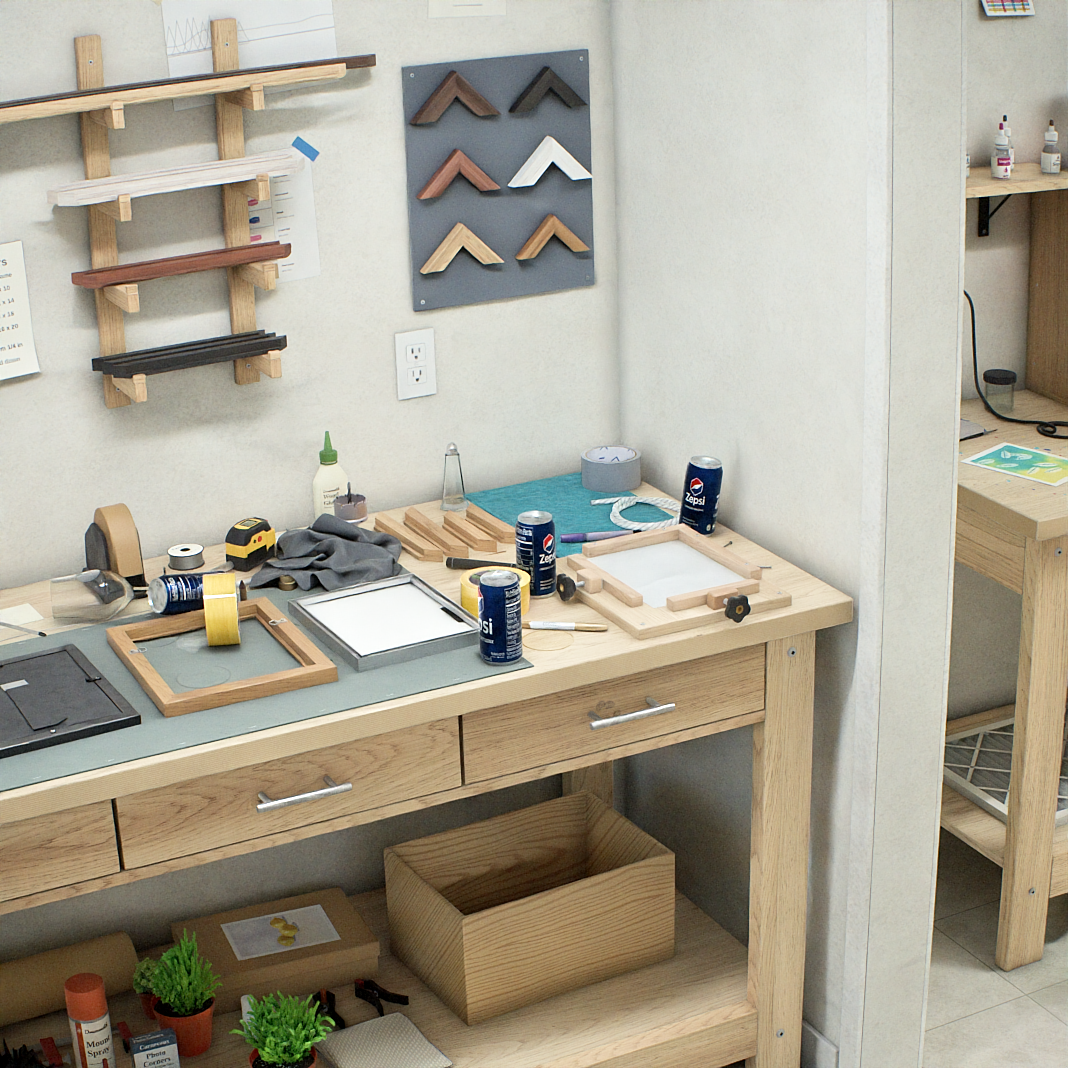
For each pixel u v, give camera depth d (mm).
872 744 3260
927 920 3456
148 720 2902
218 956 3567
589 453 3706
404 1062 3362
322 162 3371
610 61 3523
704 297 3435
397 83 3374
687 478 3423
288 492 3564
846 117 2960
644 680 3140
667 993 3545
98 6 3112
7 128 3124
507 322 3625
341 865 3883
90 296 3286
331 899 3727
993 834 3946
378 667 3029
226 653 3099
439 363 3598
